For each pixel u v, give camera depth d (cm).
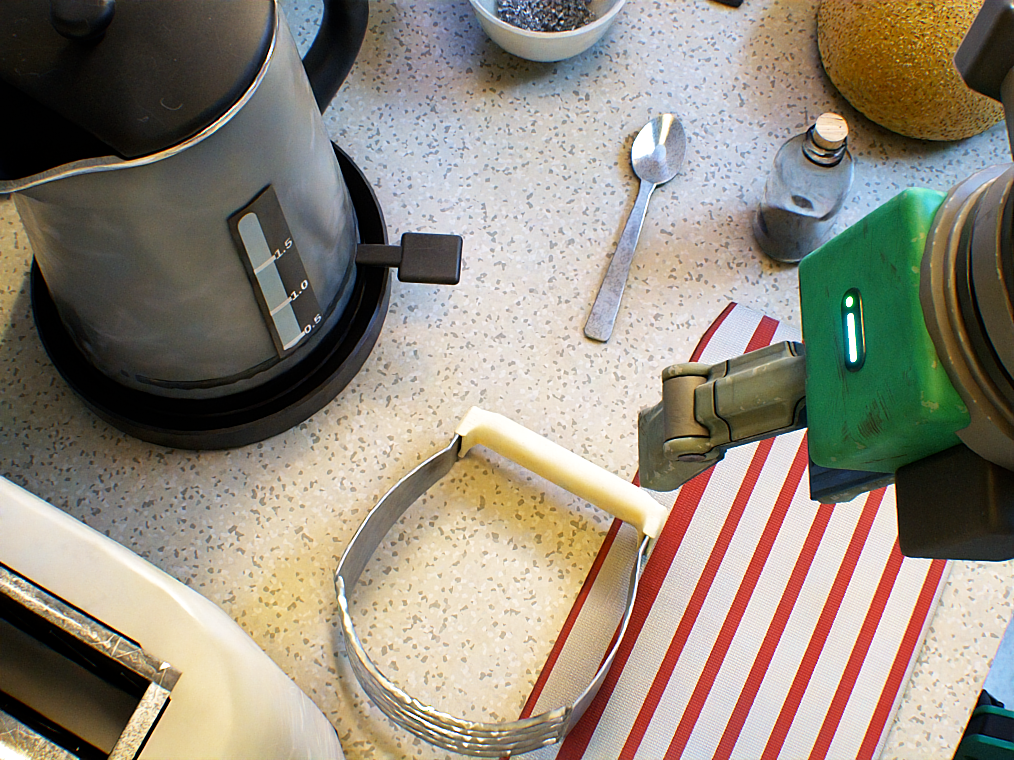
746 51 76.0
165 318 57.4
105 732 49.4
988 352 27.2
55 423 66.7
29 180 47.7
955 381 27.8
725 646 63.0
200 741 42.6
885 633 63.2
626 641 63.0
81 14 46.9
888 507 65.7
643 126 73.9
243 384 63.6
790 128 74.1
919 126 71.5
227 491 65.6
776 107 74.6
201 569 64.1
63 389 67.4
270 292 58.4
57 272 55.9
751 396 34.7
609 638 63.1
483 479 66.2
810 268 32.6
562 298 69.9
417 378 68.1
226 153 50.3
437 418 67.3
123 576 44.6
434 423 67.2
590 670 62.5
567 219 71.7
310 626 63.2
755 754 61.1
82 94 48.1
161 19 49.1
